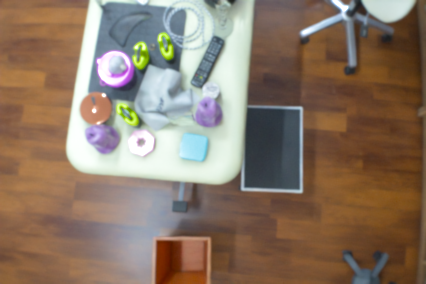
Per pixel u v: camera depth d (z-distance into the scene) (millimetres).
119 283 1762
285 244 1788
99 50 1231
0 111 1881
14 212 1808
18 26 1949
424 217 1727
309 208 1812
